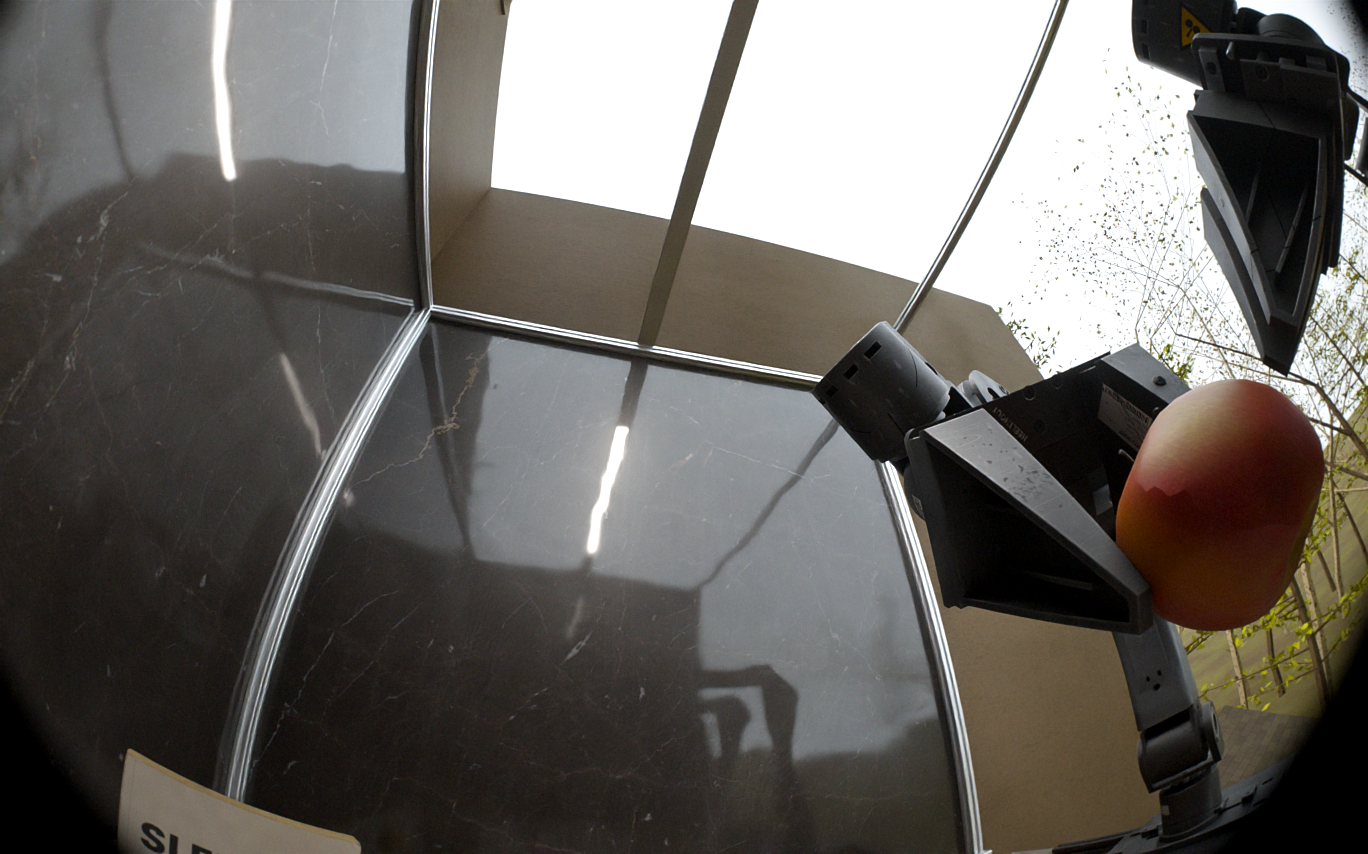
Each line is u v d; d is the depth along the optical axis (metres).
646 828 0.353
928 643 0.607
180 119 0.212
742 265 1.530
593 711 0.464
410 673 0.433
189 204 0.252
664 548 0.673
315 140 0.419
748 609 0.620
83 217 0.140
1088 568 0.083
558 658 0.508
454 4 0.829
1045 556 0.105
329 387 0.570
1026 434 0.154
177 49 0.179
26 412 0.098
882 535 0.769
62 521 0.120
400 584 0.518
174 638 0.218
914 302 0.896
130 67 0.141
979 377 0.299
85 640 0.107
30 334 0.103
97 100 0.122
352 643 0.433
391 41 0.503
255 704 0.302
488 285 1.148
